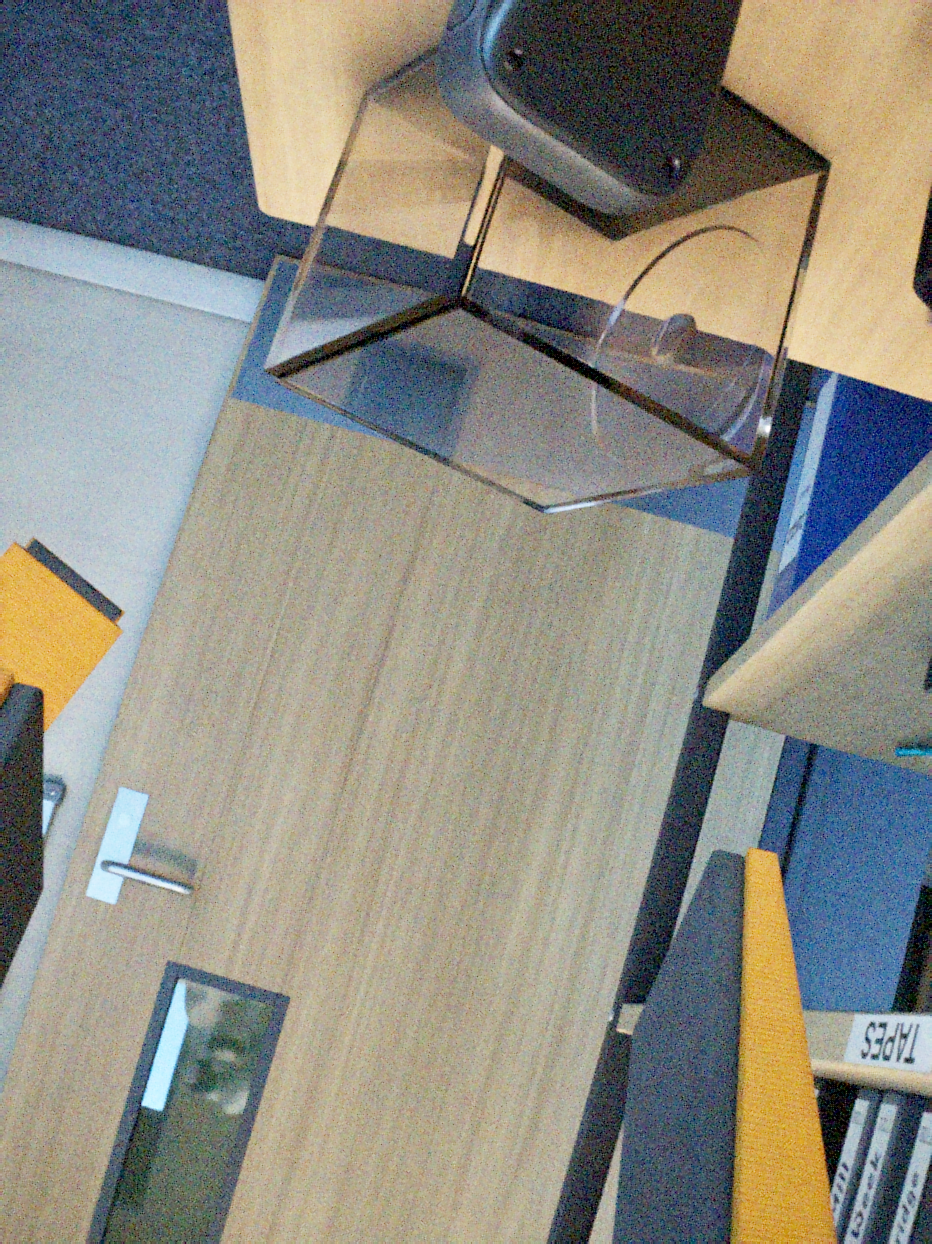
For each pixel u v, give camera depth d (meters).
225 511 2.461
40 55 2.118
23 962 2.442
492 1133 2.280
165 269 2.693
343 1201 2.247
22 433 2.628
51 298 2.684
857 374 0.440
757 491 1.290
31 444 2.625
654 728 2.423
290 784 2.376
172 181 2.414
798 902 2.428
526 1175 2.269
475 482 2.492
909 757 1.228
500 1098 2.292
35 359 2.658
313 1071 2.286
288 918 2.333
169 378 2.662
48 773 2.509
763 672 1.102
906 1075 0.506
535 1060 2.307
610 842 2.382
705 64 0.247
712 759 1.241
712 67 0.248
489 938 2.342
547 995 2.328
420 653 2.429
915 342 0.412
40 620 0.218
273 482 2.475
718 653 1.259
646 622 2.458
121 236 2.667
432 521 2.475
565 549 2.476
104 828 2.346
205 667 2.407
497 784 2.392
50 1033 2.276
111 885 2.327
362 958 2.326
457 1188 2.260
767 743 2.427
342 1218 2.242
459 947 2.337
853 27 0.293
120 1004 2.291
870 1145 0.832
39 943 2.450
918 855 2.453
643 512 2.496
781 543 2.496
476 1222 2.250
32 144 2.400
